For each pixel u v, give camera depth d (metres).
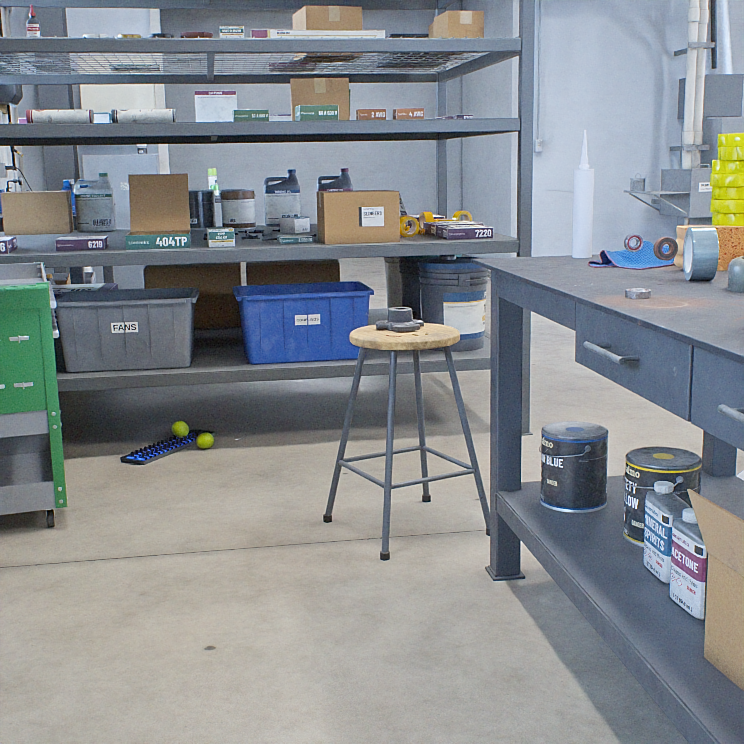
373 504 3.408
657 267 2.387
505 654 2.361
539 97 8.770
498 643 2.415
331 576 2.823
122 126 3.750
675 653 1.826
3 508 3.161
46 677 2.301
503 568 2.776
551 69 8.776
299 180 12.068
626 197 9.106
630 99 8.936
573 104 8.866
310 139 5.331
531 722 2.077
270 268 5.023
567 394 4.939
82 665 2.352
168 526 3.240
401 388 5.140
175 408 4.812
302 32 3.882
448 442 4.139
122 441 4.253
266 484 3.643
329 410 4.713
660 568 2.125
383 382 5.288
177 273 4.977
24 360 3.099
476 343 4.322
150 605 2.662
